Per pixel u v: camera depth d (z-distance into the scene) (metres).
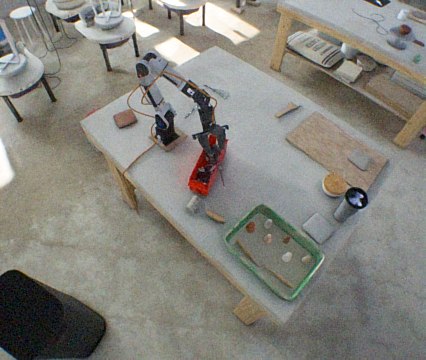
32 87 2.489
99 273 1.823
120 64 3.133
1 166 2.297
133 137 1.372
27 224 2.000
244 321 1.629
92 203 2.120
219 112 1.481
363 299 1.748
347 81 2.653
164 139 1.310
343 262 1.895
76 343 1.297
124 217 2.063
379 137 2.586
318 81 3.038
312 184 1.241
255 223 1.126
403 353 1.558
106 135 1.378
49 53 3.296
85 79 2.977
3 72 2.230
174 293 1.769
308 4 2.464
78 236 1.966
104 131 1.393
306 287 0.988
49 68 3.109
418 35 2.249
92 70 3.071
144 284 1.795
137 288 1.779
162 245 1.951
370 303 1.732
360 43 2.192
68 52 3.298
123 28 2.825
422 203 2.175
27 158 2.351
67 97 2.807
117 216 2.066
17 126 2.571
